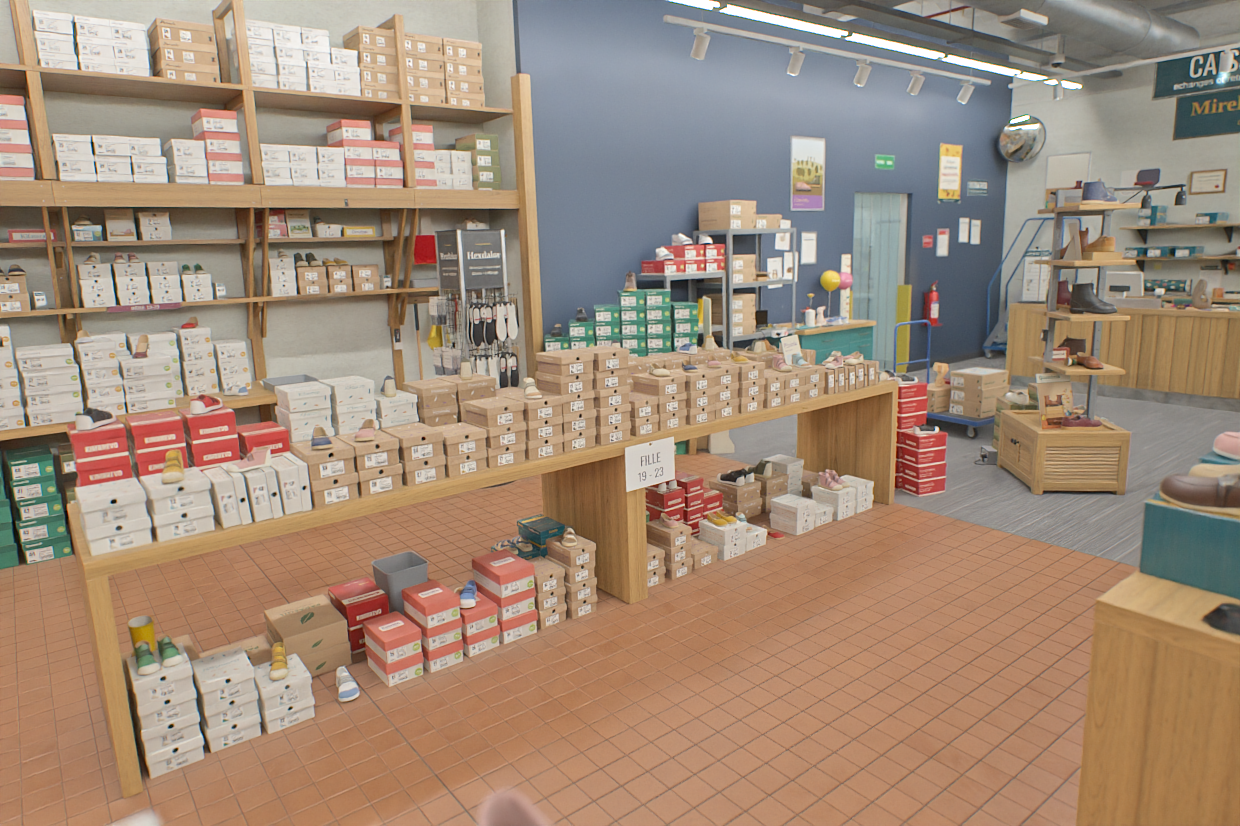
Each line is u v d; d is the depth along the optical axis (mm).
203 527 2558
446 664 3211
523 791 2465
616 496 3682
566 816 2354
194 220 5366
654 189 6979
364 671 3205
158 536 2481
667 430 3769
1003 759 2544
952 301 10309
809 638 3357
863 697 2912
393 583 3496
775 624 3494
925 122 9400
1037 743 2618
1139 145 9482
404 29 6075
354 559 4387
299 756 2673
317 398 3200
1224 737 1730
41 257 4877
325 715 2906
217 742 2710
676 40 6911
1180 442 6252
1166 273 9449
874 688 2969
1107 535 4389
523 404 3259
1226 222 8879
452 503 5310
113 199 4571
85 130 4930
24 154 4351
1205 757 1765
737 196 7626
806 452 5464
